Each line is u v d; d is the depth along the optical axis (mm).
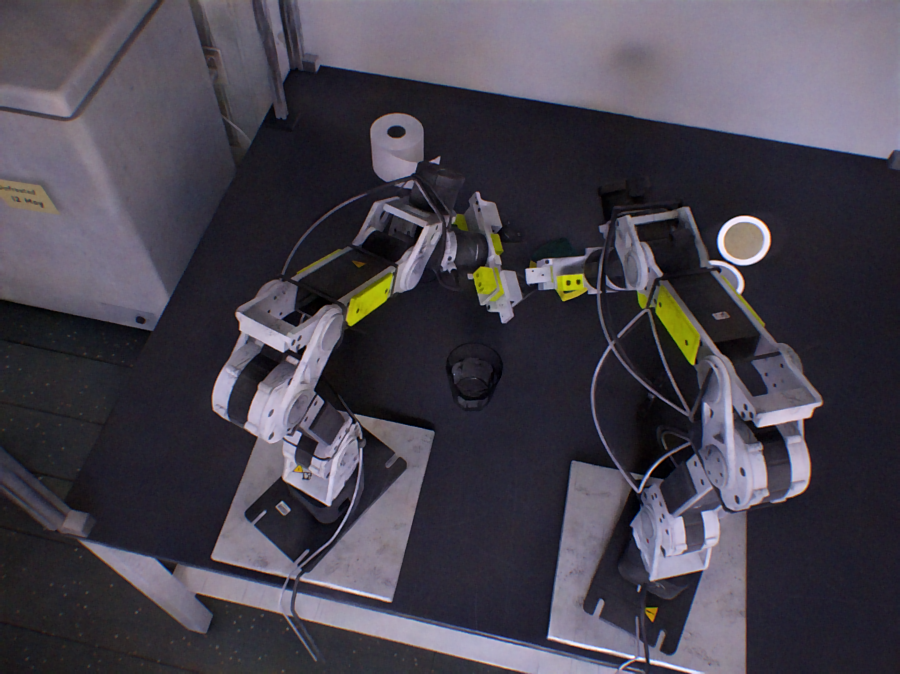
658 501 875
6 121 1445
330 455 904
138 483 1098
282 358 732
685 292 771
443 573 1037
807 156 1504
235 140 2247
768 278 1332
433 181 906
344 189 1427
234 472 1111
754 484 678
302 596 1482
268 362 729
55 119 1413
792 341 1260
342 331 758
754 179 1465
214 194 2057
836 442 1159
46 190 1605
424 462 1111
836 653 990
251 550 1035
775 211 1420
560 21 1416
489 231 1031
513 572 1040
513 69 1527
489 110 1558
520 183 1446
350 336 1246
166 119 1731
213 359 1216
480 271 982
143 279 1823
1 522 1786
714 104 1491
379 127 1400
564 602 1006
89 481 1099
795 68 1389
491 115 1550
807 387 660
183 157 1845
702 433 761
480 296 1015
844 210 1426
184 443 1135
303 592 1027
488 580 1033
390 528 1056
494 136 1516
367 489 1076
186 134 1838
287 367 729
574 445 1147
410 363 1220
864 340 1264
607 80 1500
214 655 1636
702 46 1394
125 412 1161
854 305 1304
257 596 1480
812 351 1250
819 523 1087
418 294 1296
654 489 881
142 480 1101
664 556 901
